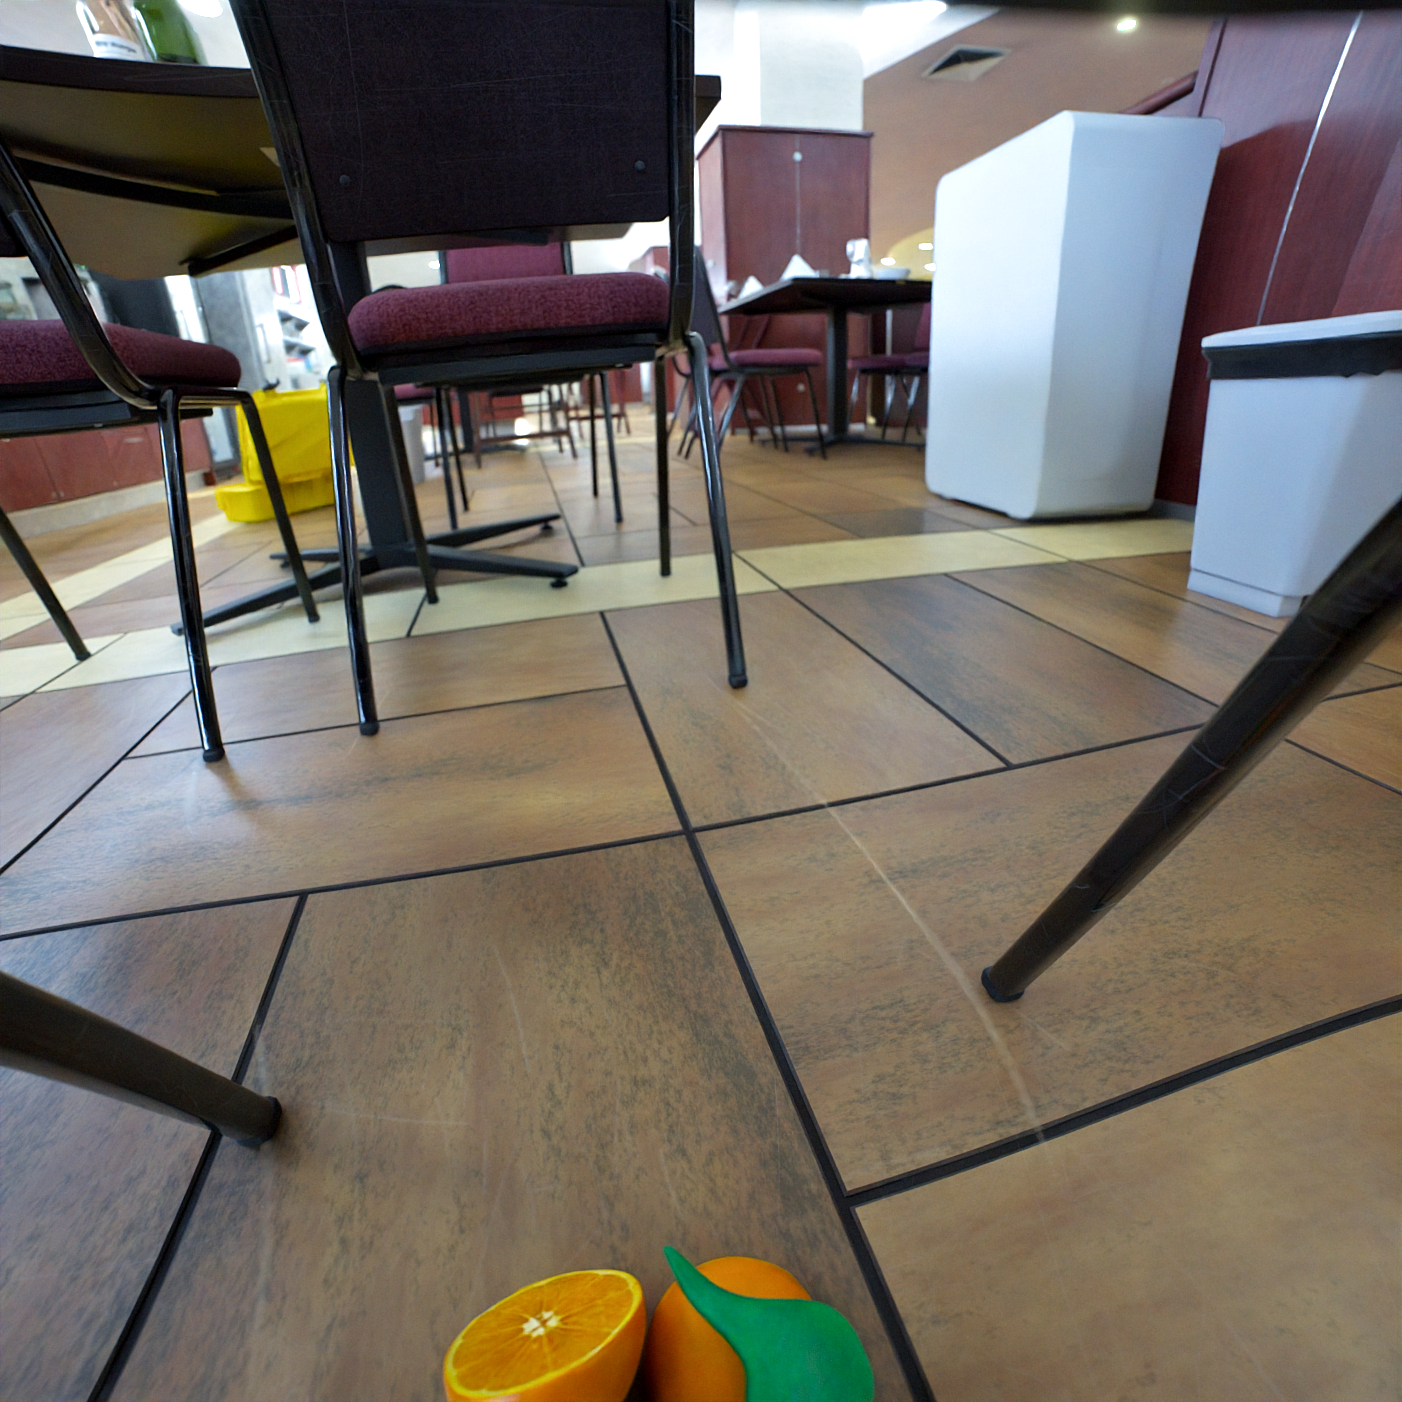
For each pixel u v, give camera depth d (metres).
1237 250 1.362
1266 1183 0.272
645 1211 0.284
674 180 0.622
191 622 0.683
